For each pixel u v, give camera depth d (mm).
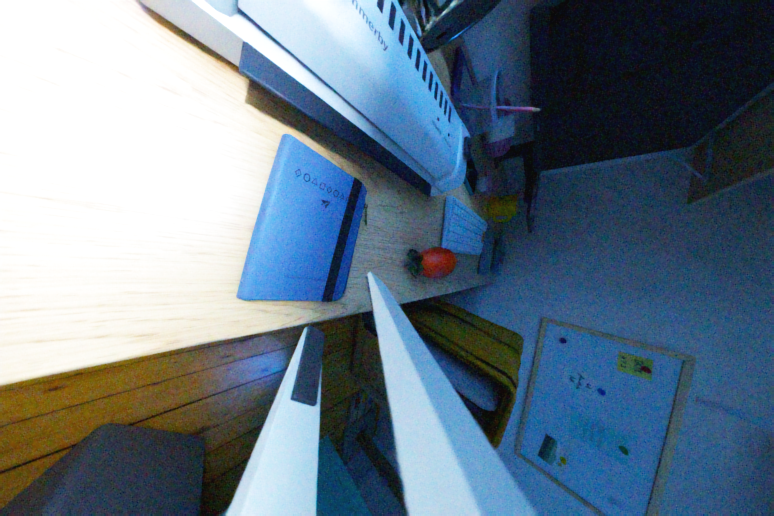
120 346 89
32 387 389
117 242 85
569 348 743
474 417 345
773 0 162
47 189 69
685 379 533
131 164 85
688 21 187
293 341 890
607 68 247
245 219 125
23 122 64
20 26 60
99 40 73
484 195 589
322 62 109
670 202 586
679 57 219
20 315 68
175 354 574
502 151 491
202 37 88
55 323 74
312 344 73
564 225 792
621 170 673
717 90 247
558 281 795
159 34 85
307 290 157
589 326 711
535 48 240
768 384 447
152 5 76
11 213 64
